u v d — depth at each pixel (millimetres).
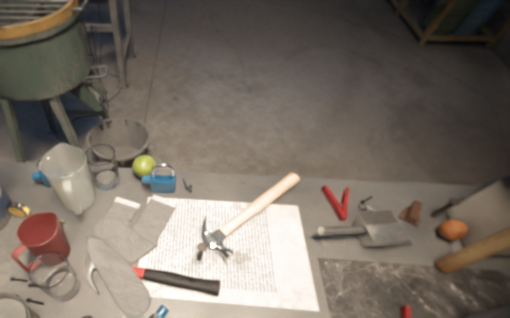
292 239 708
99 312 626
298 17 3027
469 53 2577
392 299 623
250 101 2290
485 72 2417
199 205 771
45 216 642
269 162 1934
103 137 1936
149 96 2360
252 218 744
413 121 2114
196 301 633
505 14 2502
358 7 3113
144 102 2319
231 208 763
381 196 772
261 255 687
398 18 2958
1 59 1160
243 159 1955
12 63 1172
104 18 3131
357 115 2166
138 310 623
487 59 2519
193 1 3301
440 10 2430
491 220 629
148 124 2174
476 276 641
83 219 757
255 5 3204
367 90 2327
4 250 714
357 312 610
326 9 3108
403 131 2060
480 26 2562
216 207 766
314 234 715
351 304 619
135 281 649
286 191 789
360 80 2402
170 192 792
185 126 2150
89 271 654
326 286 642
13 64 1175
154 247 695
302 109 2221
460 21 2495
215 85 2418
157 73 2536
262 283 650
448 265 631
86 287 657
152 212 760
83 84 1407
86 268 659
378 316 604
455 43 2673
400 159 1917
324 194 777
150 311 624
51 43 1165
